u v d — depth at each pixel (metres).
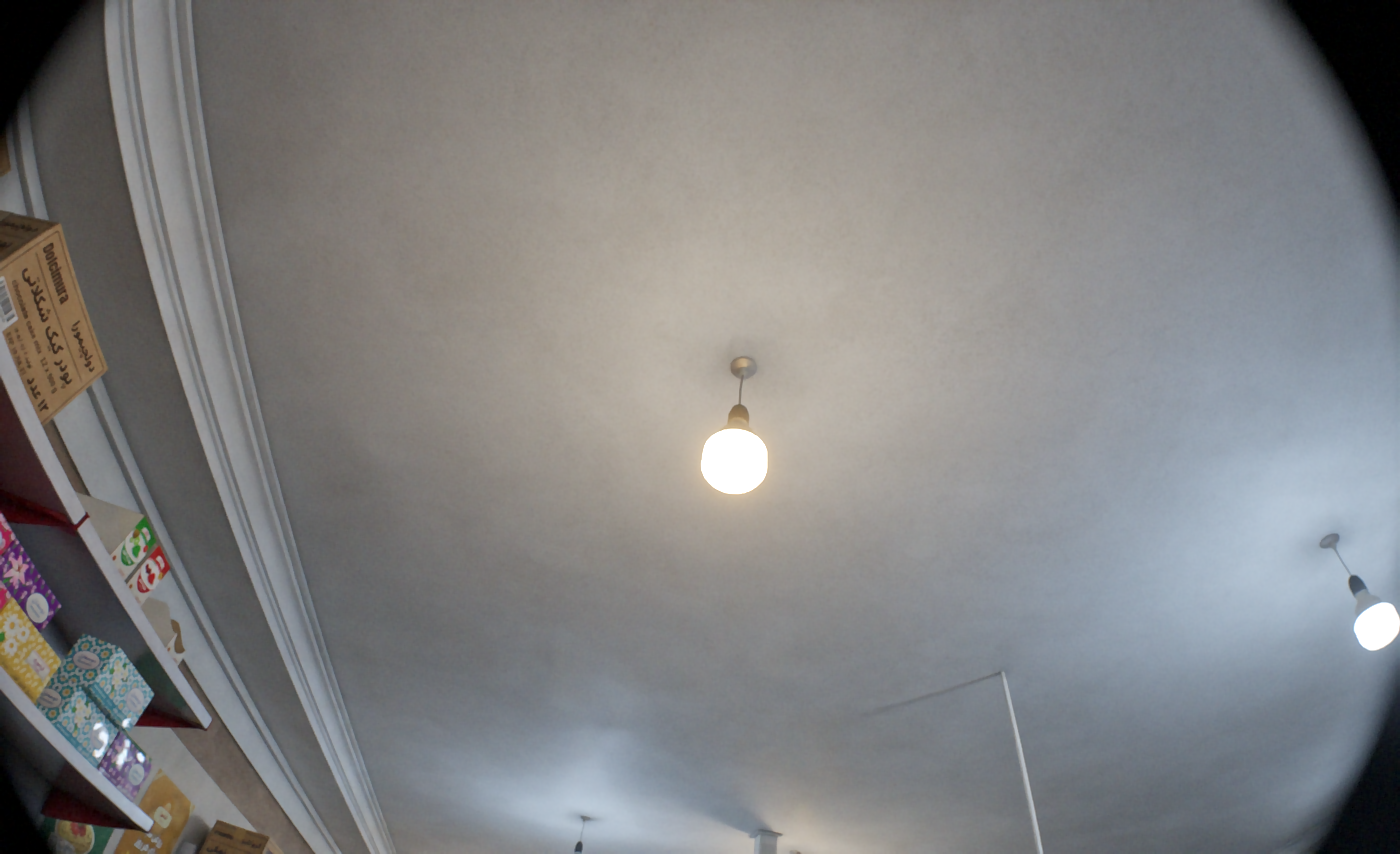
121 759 1.443
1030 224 1.181
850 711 2.430
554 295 1.412
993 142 1.096
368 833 4.259
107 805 1.453
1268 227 1.102
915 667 2.185
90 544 1.218
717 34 1.043
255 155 1.266
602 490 1.798
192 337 1.502
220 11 1.075
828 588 1.959
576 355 1.509
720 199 1.230
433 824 4.143
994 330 1.336
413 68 1.128
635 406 1.588
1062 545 1.721
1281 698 2.112
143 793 2.132
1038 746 2.473
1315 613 1.789
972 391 1.441
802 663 2.248
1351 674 1.988
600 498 1.821
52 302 1.012
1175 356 1.312
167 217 1.296
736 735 2.669
